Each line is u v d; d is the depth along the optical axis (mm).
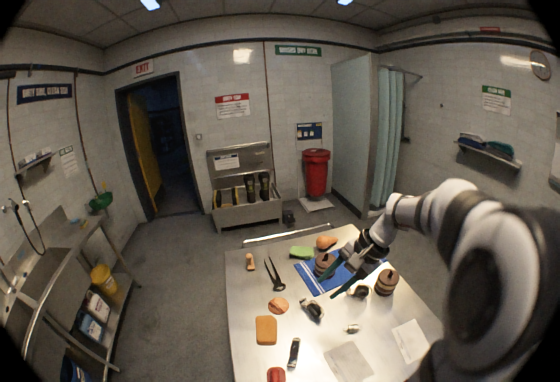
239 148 2561
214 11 1687
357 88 1992
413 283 1335
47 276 542
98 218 1115
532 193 577
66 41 719
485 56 798
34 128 623
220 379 768
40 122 695
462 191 85
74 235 870
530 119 497
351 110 2230
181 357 886
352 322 483
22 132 468
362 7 1609
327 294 610
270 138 2661
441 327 342
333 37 2259
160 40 1769
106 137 1933
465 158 1494
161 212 2958
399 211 219
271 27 2056
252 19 1955
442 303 1015
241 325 513
